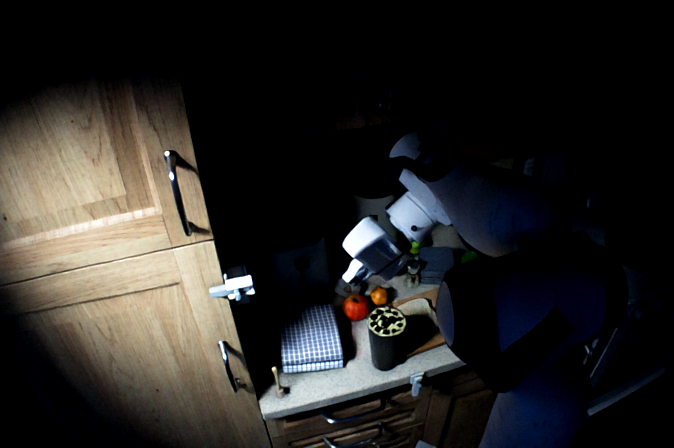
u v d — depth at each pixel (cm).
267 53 92.5
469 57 105.6
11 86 55.1
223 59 90.4
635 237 150.0
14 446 152.9
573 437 47.2
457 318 48.1
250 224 154.2
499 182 55.4
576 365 46.9
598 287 47.3
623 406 197.5
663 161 189.3
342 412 125.7
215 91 93.8
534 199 52.5
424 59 102.8
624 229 153.8
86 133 63.6
